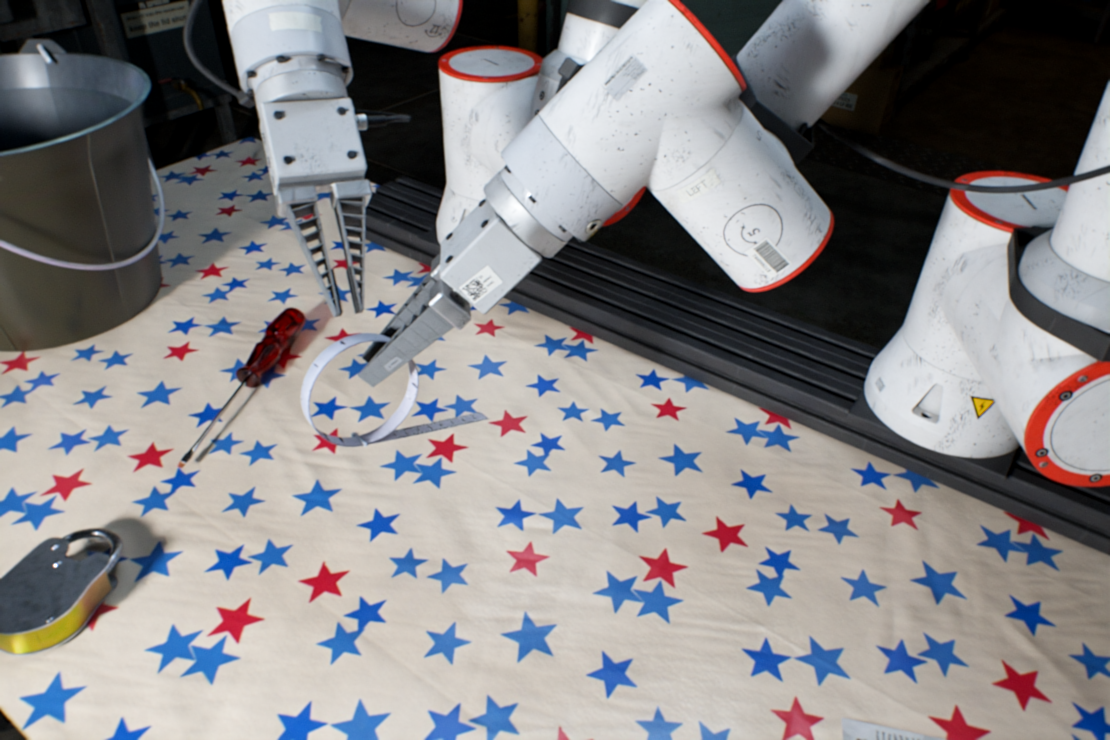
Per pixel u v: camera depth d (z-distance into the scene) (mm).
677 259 2632
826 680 593
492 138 851
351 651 601
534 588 650
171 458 756
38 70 949
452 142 911
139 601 631
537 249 513
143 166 884
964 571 675
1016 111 3799
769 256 525
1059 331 512
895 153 3363
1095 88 4094
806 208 521
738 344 855
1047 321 517
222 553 670
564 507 720
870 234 2802
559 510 717
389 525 699
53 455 755
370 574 657
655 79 463
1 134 962
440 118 3557
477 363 883
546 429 801
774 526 709
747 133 494
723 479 753
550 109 492
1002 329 567
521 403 832
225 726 554
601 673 592
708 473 758
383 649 603
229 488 728
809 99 567
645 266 978
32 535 680
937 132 3562
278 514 705
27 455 754
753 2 3191
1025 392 536
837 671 599
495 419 811
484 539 689
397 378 859
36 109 964
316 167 561
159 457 757
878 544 696
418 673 589
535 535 694
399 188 1130
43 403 813
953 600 652
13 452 757
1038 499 703
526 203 498
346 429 794
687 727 561
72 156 773
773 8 3253
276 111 556
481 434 793
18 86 949
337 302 565
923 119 3685
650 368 884
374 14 628
